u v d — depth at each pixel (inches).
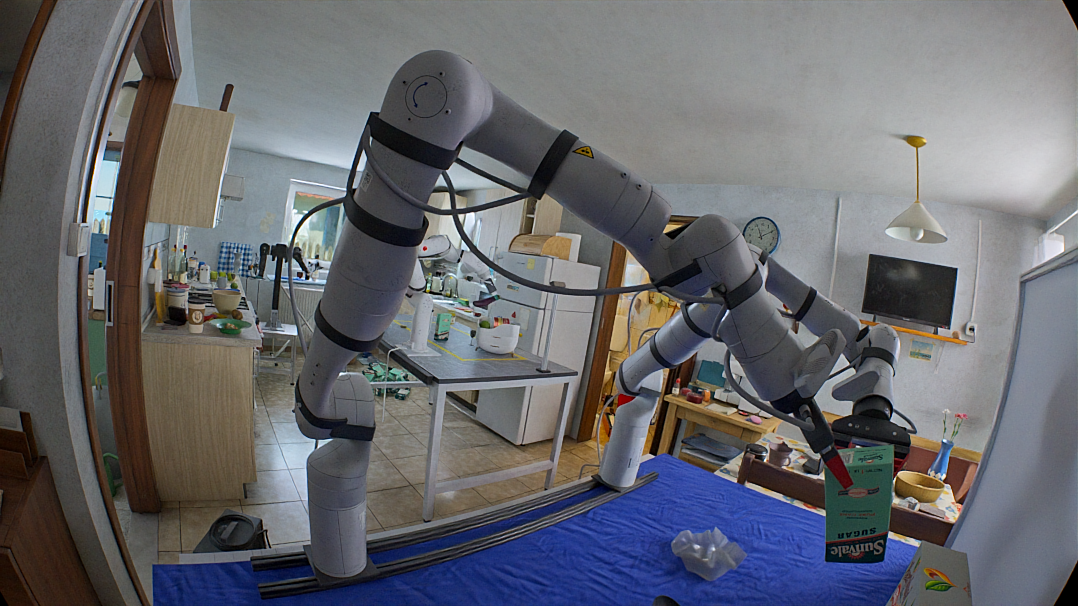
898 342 22.23
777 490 42.60
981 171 40.49
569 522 33.61
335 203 16.64
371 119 13.93
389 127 13.58
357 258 15.61
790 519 34.90
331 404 19.33
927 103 33.71
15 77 10.10
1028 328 18.59
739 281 15.15
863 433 18.43
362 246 15.42
